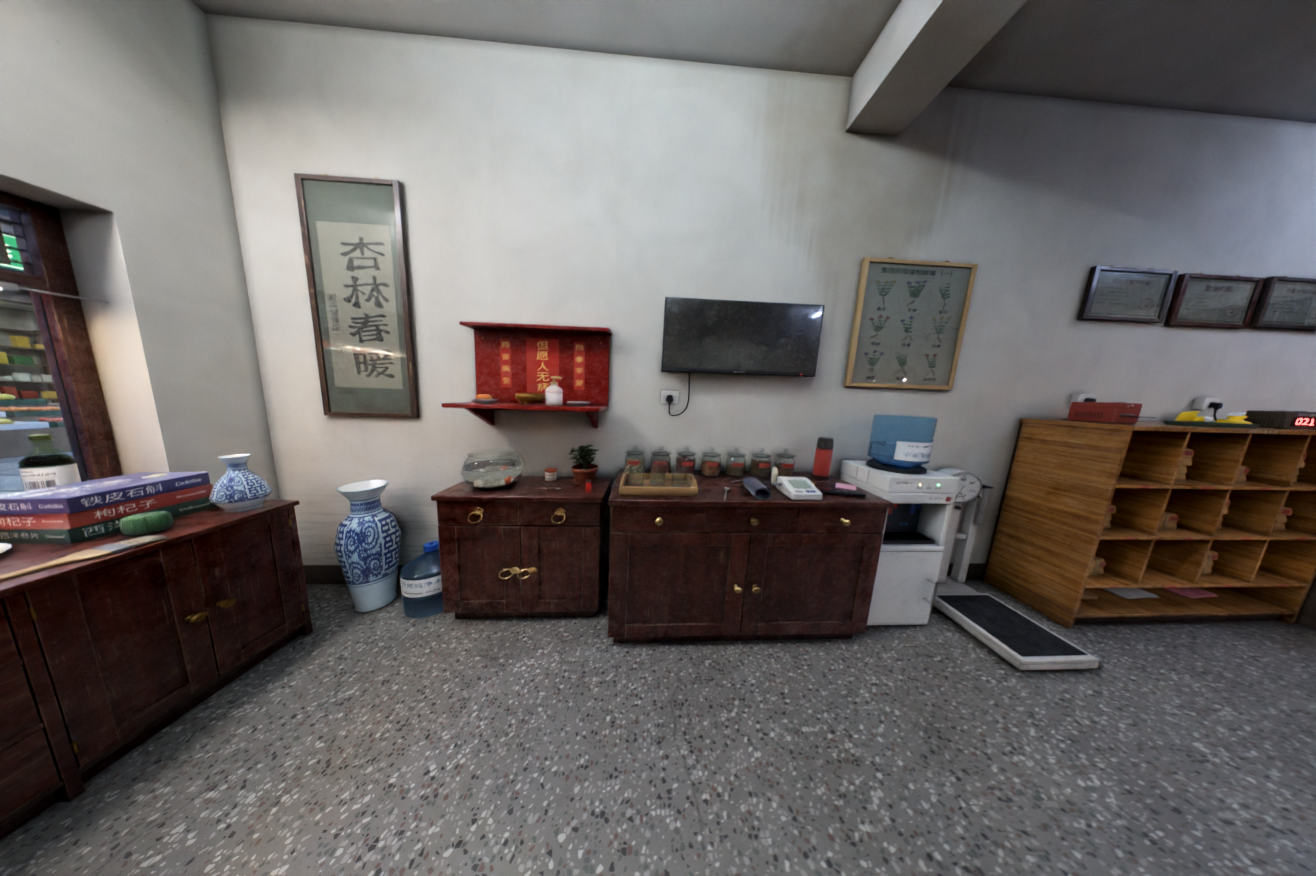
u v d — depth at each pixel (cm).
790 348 135.8
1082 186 139.0
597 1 104.6
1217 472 131.5
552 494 121.0
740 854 65.4
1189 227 144.8
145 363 102.4
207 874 60.5
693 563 112.4
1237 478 135.7
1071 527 135.3
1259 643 129.8
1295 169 143.1
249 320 127.9
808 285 139.3
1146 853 67.4
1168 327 152.4
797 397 147.6
